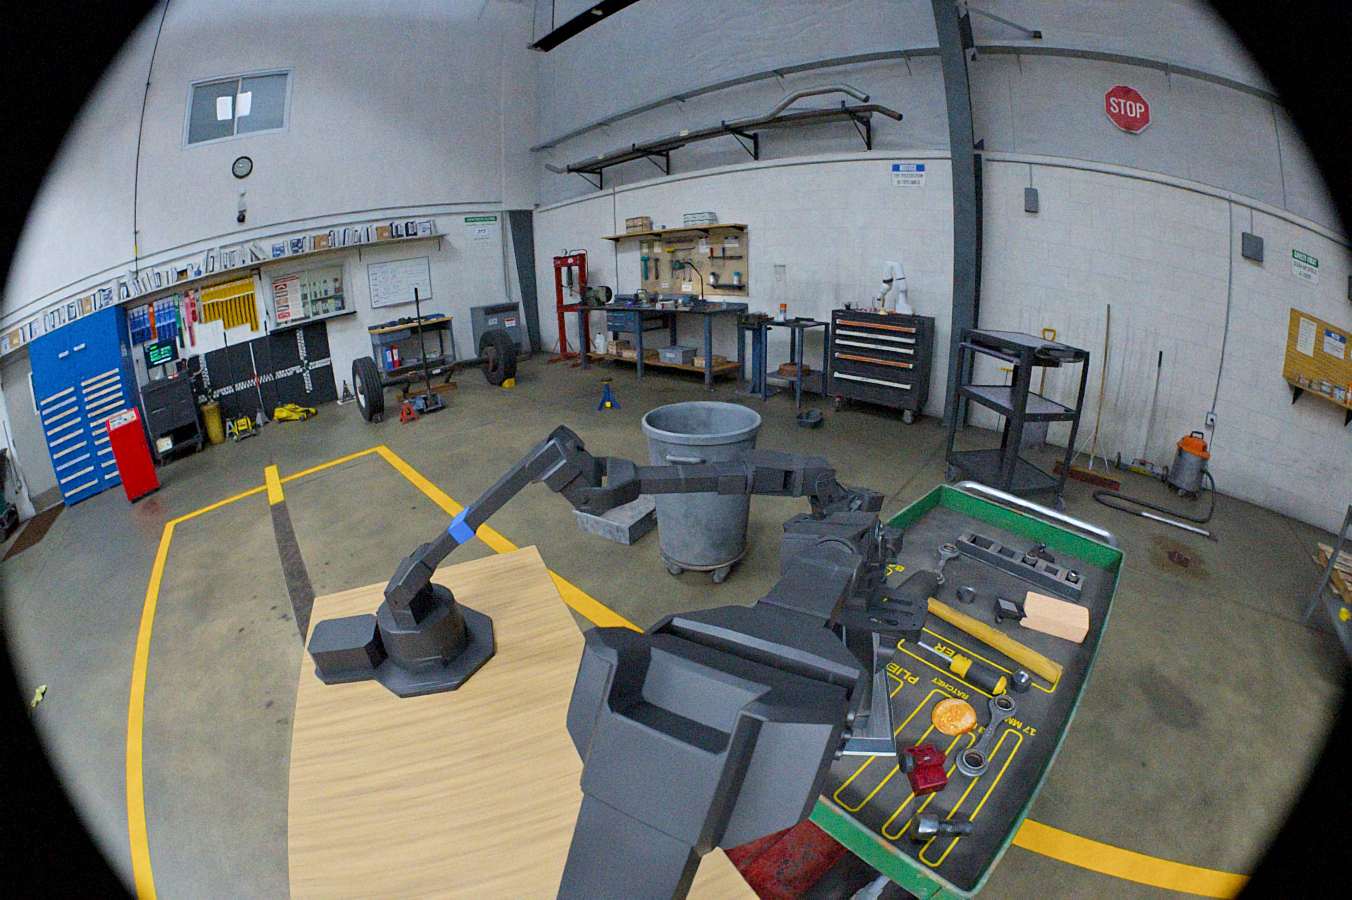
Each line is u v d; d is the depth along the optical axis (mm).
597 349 6844
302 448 4226
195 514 2786
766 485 624
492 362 6030
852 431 4152
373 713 529
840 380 4563
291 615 1860
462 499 3081
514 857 373
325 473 3562
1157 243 2539
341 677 570
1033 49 2529
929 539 931
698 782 125
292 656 1610
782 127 4477
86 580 1693
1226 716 938
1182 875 522
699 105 5221
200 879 573
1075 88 2541
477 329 7496
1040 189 3122
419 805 413
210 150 3571
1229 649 1224
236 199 4184
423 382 6863
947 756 468
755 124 4427
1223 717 943
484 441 4158
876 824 403
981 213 3551
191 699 1221
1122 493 2794
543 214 7669
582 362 6916
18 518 2105
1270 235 1647
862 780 459
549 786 462
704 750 128
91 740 751
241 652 1559
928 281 4166
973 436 3998
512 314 7620
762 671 190
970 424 4318
